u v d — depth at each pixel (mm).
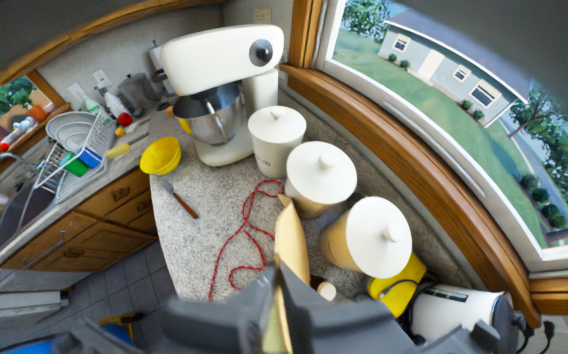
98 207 403
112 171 381
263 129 293
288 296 59
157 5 273
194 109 405
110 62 407
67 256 325
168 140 413
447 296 155
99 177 357
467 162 179
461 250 190
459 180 198
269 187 410
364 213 207
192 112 401
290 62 407
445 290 171
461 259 199
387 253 169
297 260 200
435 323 137
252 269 288
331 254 251
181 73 215
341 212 381
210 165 418
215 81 271
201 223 334
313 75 370
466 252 179
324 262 306
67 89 305
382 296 203
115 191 437
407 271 233
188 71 219
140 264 840
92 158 333
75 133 300
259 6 367
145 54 513
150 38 472
